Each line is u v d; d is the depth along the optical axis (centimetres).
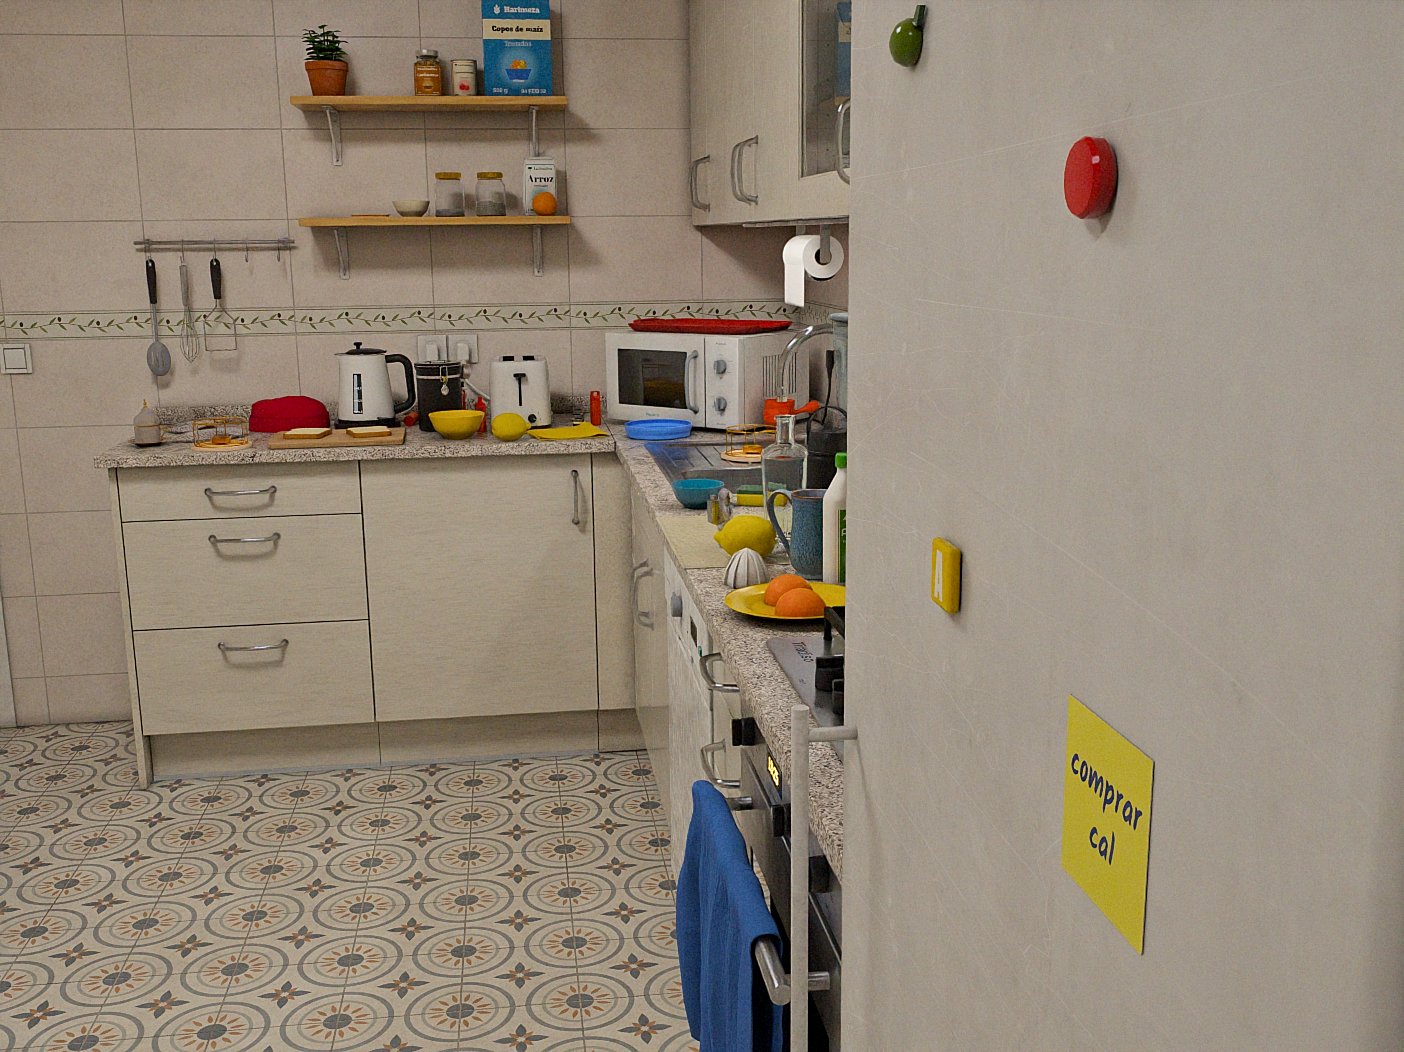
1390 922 36.3
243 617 361.6
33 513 404.8
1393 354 34.8
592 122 404.0
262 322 402.6
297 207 397.6
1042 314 57.5
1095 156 49.8
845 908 97.9
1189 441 45.5
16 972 276.0
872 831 89.4
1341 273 36.8
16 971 276.3
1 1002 265.1
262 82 389.5
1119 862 52.0
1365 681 36.5
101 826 344.5
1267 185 40.2
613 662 377.9
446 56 394.8
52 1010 262.2
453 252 406.0
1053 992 59.3
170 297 397.8
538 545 368.5
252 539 353.5
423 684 371.9
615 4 398.3
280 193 396.1
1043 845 59.8
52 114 383.8
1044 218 56.9
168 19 382.9
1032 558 59.7
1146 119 47.6
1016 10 59.1
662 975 272.1
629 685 379.9
